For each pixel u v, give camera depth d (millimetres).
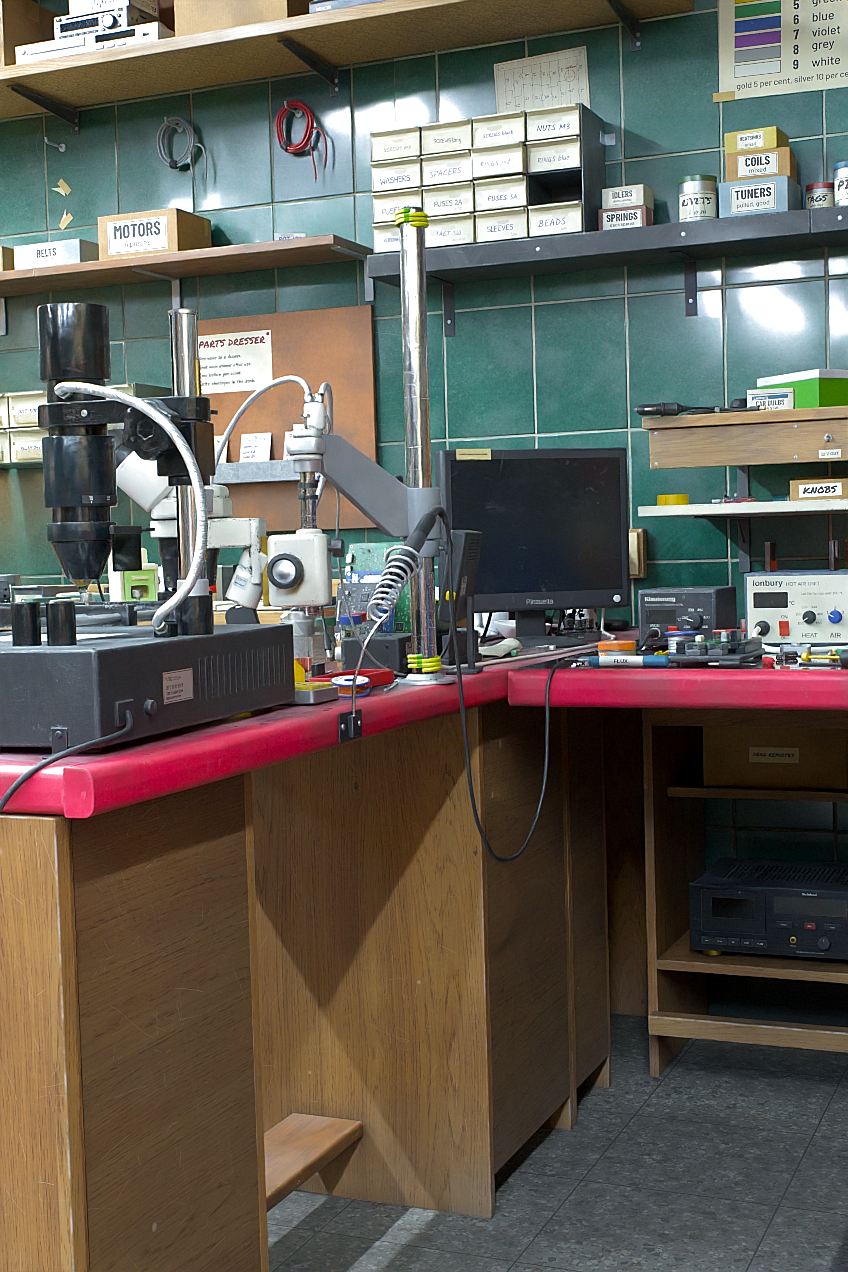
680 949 3013
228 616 2745
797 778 2961
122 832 1489
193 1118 1600
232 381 3646
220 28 3323
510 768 2444
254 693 1732
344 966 2428
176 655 1569
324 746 1760
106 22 3445
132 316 3756
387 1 3152
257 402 3625
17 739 1462
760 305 3194
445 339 3456
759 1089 2881
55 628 1504
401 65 3456
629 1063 3044
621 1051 3117
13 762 1417
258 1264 1720
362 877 2407
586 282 3327
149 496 1958
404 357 2089
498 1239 2291
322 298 3565
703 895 2932
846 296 3129
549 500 2758
